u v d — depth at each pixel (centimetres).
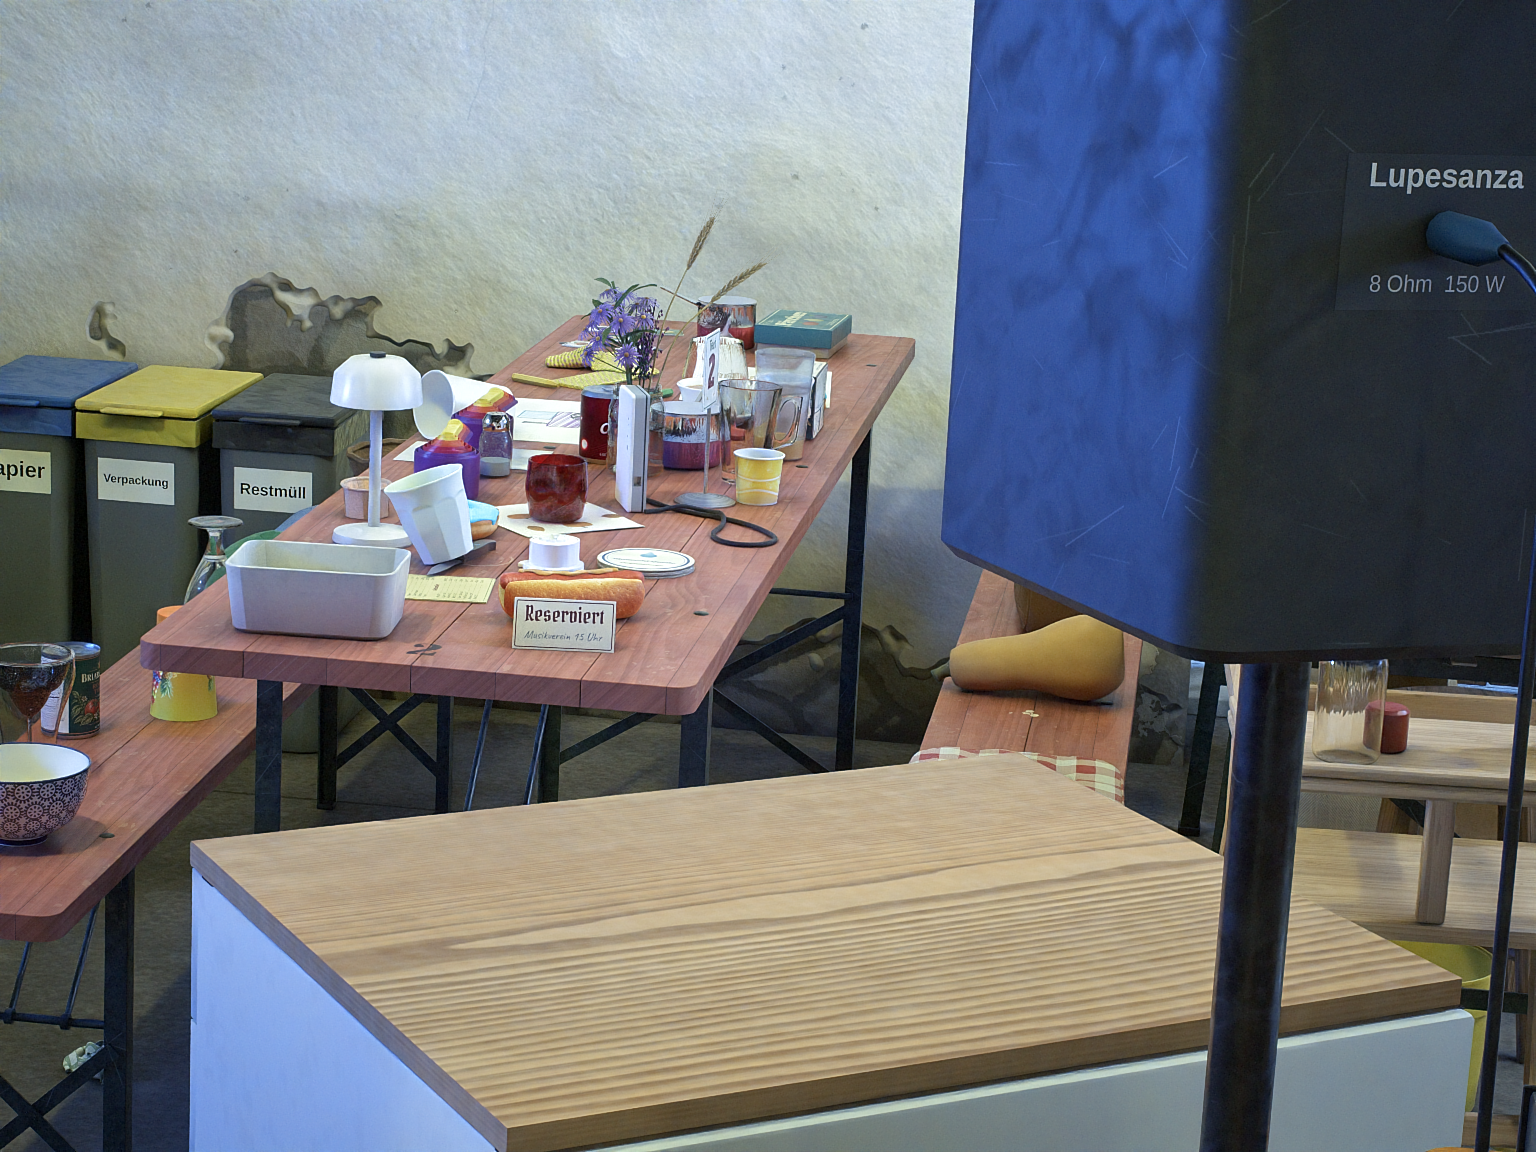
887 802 279.2
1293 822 167.4
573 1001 230.3
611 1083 216.2
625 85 562.2
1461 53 147.8
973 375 167.2
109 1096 366.0
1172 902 257.6
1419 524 152.8
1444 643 154.7
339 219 574.2
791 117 559.8
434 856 259.3
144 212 578.5
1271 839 167.0
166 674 400.3
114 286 582.3
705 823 271.0
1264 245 147.3
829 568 576.1
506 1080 215.8
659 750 569.7
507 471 407.5
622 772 556.0
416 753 526.7
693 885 255.7
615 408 409.9
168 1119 404.7
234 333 581.3
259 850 258.6
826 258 564.4
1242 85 146.0
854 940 245.4
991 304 165.2
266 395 556.5
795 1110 218.5
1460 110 148.4
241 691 415.3
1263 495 150.1
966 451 168.3
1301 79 145.8
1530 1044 359.4
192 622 331.9
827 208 562.4
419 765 554.1
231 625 331.5
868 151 559.5
